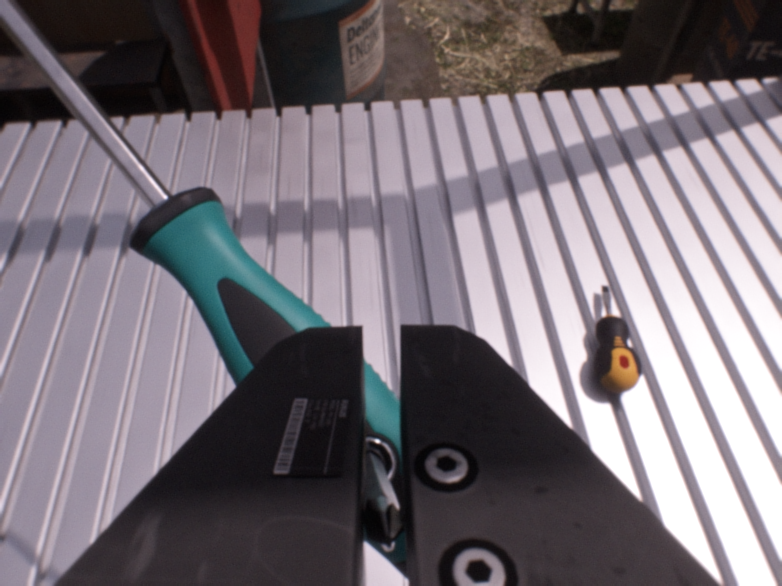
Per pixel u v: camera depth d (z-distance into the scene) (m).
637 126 0.620
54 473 0.395
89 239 0.530
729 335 0.463
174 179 0.580
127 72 1.520
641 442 0.409
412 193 0.567
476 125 0.620
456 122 0.642
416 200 0.552
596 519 0.064
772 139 0.617
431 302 0.481
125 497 0.385
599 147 0.599
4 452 0.403
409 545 0.075
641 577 0.058
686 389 0.434
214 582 0.056
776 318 0.473
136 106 1.951
